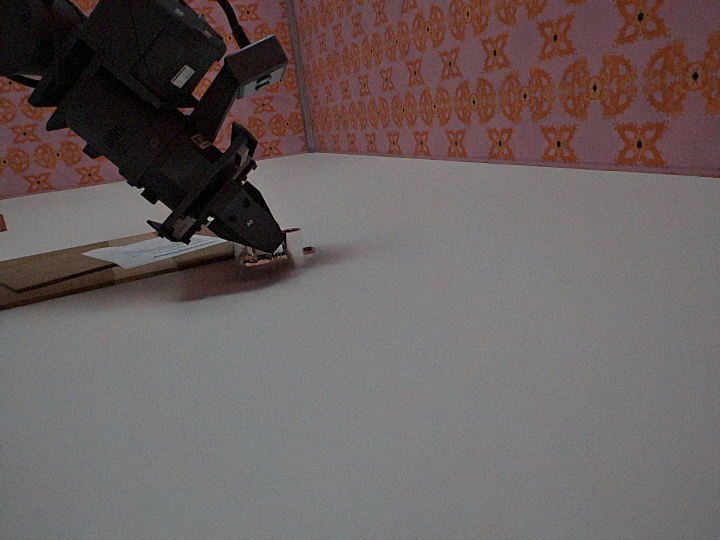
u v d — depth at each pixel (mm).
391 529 146
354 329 284
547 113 748
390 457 176
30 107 1502
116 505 170
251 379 243
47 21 374
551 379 210
